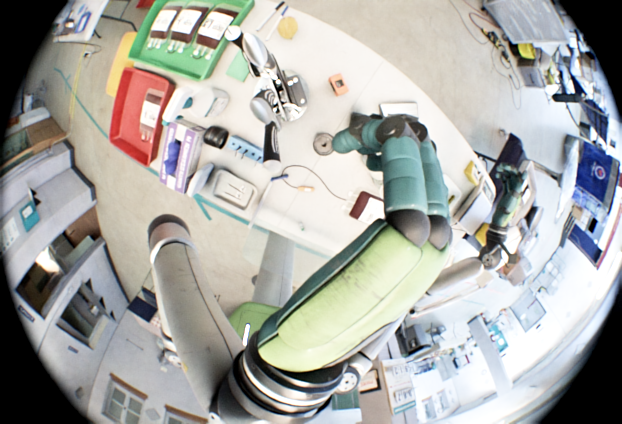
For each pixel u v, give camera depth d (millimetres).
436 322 3121
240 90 476
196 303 131
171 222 259
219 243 1686
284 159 589
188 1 265
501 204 300
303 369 59
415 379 4763
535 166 844
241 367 66
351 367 366
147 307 1365
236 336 126
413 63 982
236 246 1705
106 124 979
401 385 1161
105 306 1639
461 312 3134
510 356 2869
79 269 1016
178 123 443
